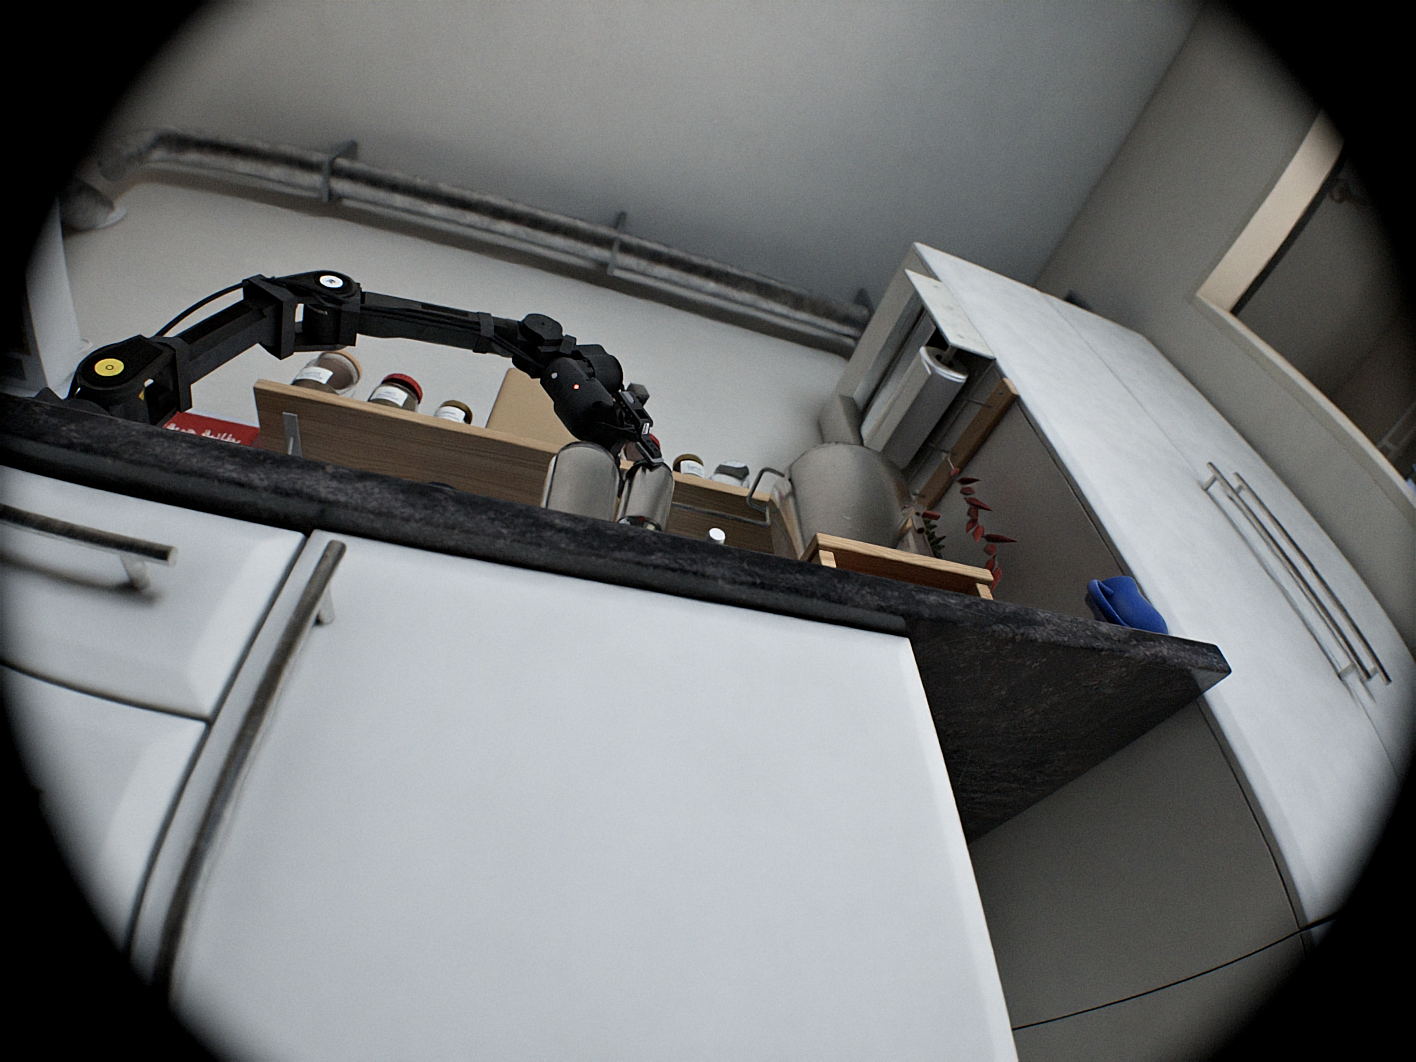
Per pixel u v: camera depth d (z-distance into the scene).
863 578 0.531
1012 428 1.070
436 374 1.525
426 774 0.333
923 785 0.430
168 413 0.596
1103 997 0.660
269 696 0.296
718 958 0.315
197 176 1.849
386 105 1.824
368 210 2.006
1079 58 1.777
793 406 1.968
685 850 0.350
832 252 2.230
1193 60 1.670
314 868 0.283
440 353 1.587
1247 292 1.628
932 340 1.271
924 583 0.838
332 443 1.057
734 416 1.819
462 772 0.340
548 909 0.307
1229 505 1.059
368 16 1.642
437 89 1.806
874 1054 0.301
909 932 0.354
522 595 0.434
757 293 2.108
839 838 0.384
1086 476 0.917
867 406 1.519
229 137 1.691
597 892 0.320
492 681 0.384
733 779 0.390
